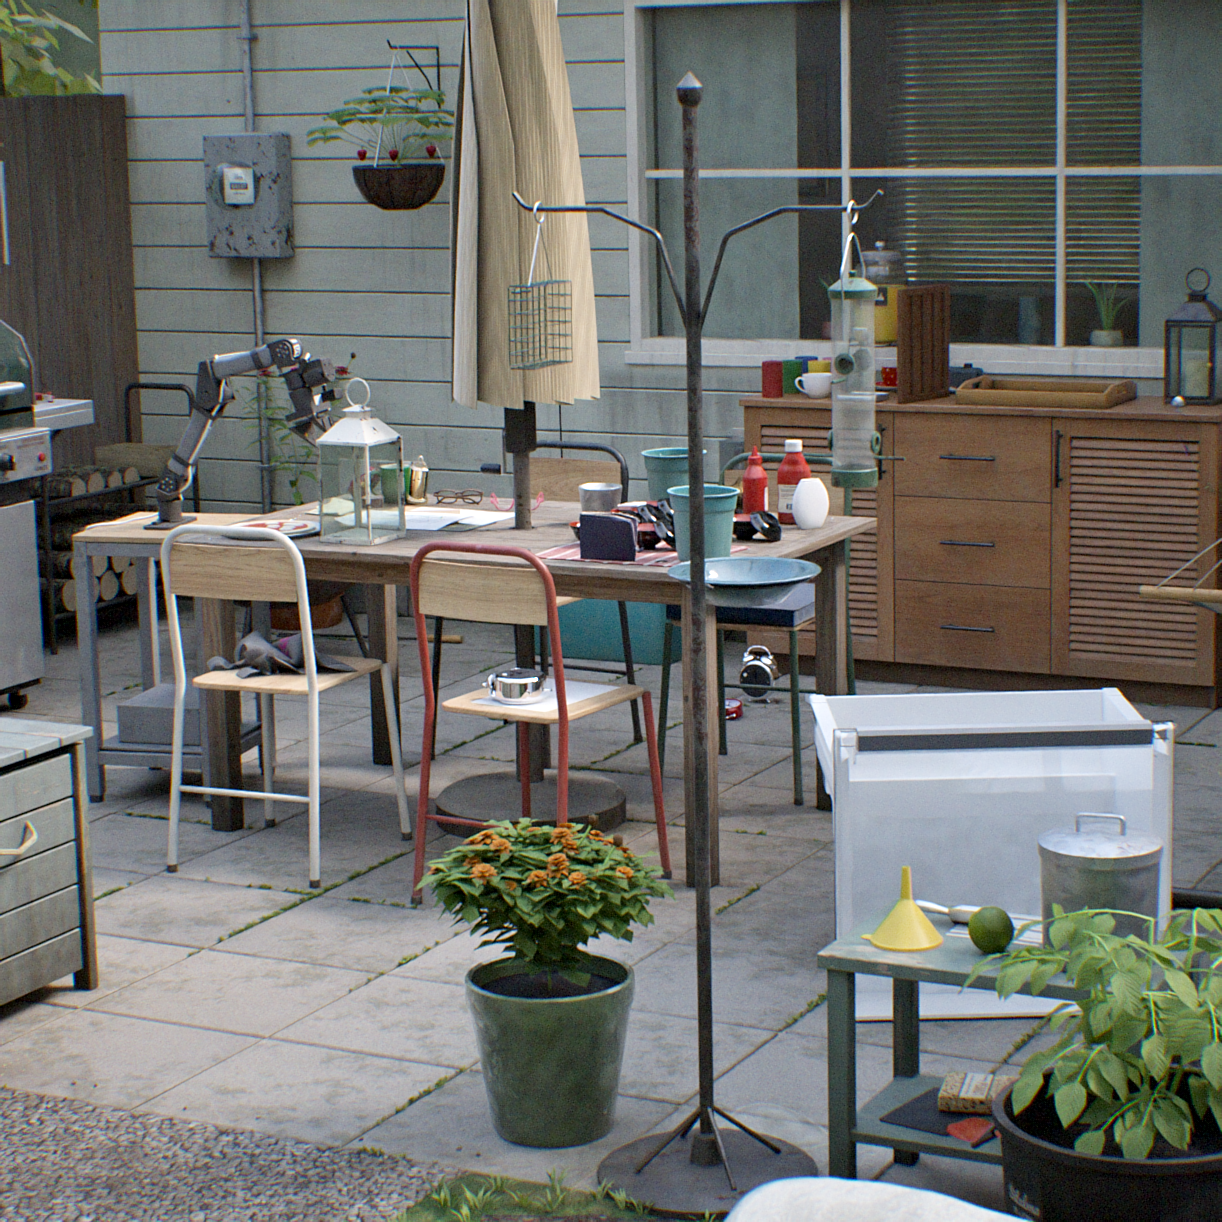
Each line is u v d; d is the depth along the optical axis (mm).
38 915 5717
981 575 8477
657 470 7154
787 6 9105
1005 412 8342
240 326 10083
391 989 5849
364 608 10051
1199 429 8096
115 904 6510
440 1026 5610
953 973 4413
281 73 9824
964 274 11406
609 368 9436
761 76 9193
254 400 9833
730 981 5850
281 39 9800
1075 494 8309
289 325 9987
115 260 10152
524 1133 4954
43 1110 5198
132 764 7395
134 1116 5157
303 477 10070
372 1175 4851
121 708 7444
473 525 7106
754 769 7646
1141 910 4357
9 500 8419
